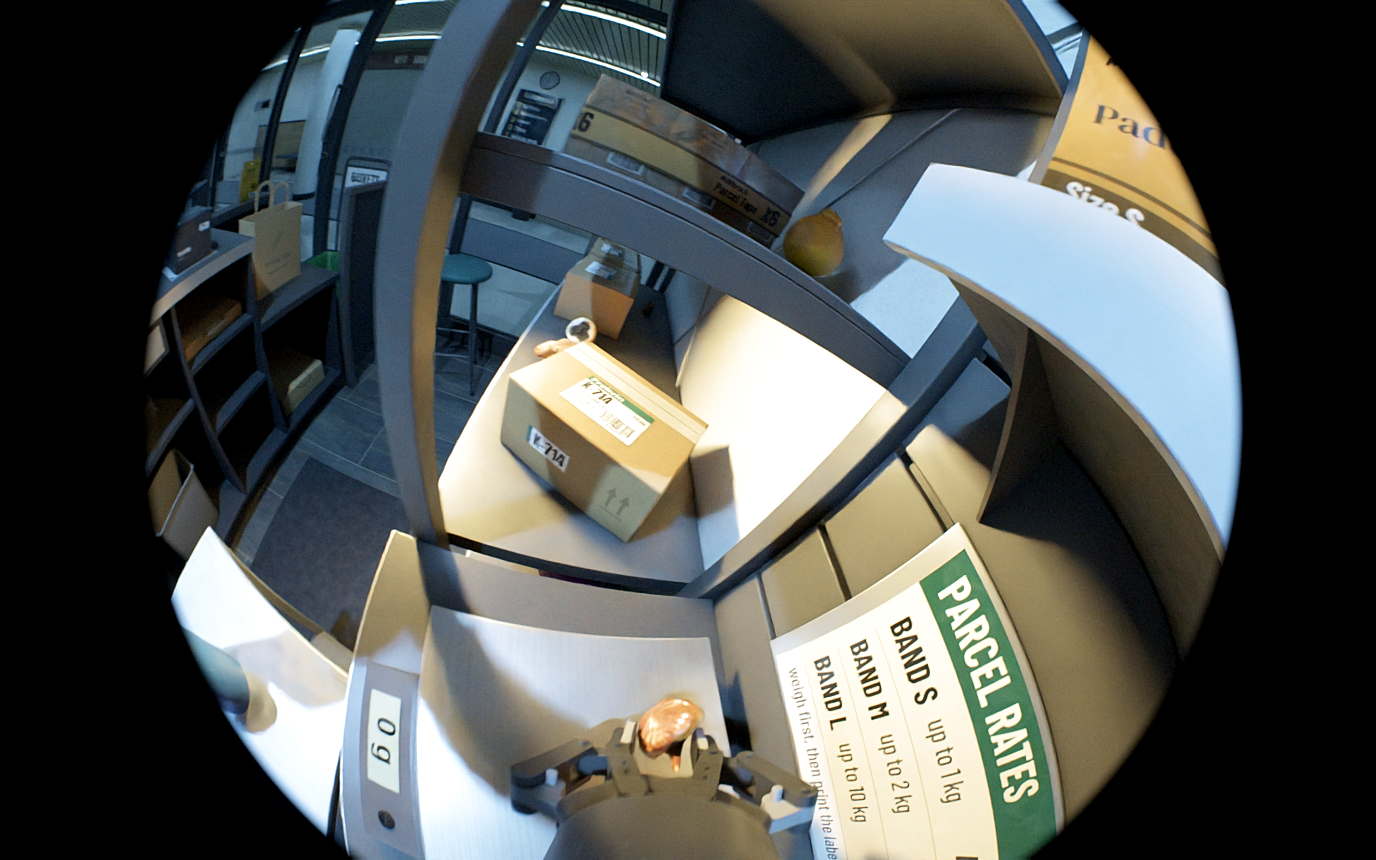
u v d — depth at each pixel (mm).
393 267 109
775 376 459
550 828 96
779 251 551
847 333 202
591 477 387
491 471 390
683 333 934
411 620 197
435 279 137
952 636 133
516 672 189
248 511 400
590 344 512
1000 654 99
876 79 266
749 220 403
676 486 550
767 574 319
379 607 183
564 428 369
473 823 71
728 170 345
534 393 369
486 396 477
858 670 180
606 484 382
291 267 519
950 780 73
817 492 275
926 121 252
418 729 109
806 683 213
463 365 1627
